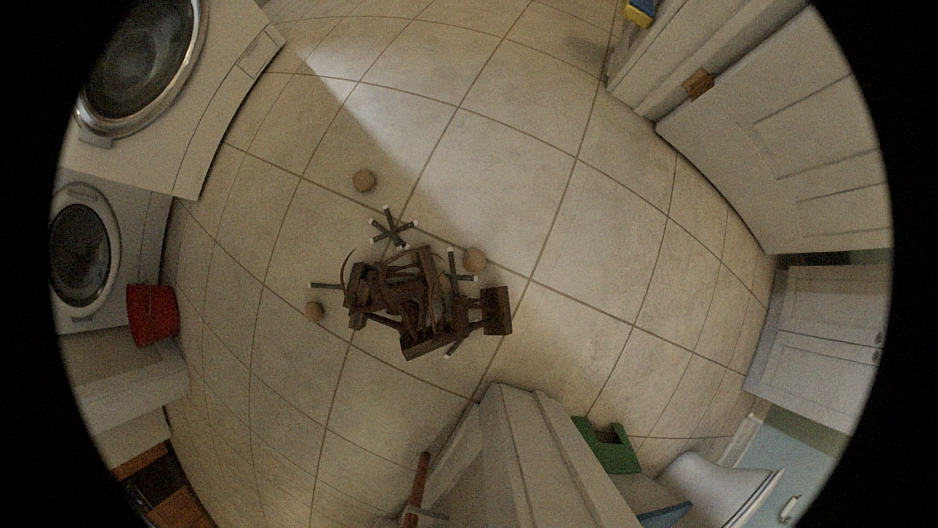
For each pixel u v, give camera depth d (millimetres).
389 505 477
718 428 488
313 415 489
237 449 471
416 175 512
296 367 493
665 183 517
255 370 490
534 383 497
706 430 489
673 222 514
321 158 513
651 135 522
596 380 498
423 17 532
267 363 492
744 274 511
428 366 498
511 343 501
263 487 464
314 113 517
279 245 504
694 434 489
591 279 506
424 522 280
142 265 365
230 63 356
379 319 421
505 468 237
